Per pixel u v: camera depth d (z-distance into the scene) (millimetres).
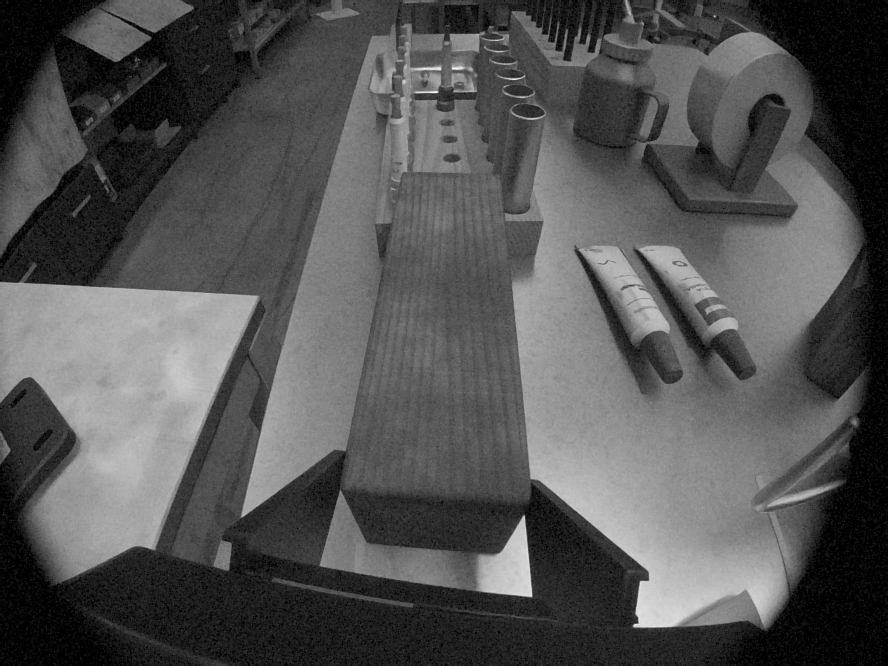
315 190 1937
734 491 187
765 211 338
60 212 1300
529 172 268
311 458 206
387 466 132
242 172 2075
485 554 176
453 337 166
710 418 214
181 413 225
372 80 473
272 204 1869
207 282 1536
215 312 276
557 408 222
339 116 2491
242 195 1929
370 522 151
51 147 1242
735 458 198
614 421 216
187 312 277
